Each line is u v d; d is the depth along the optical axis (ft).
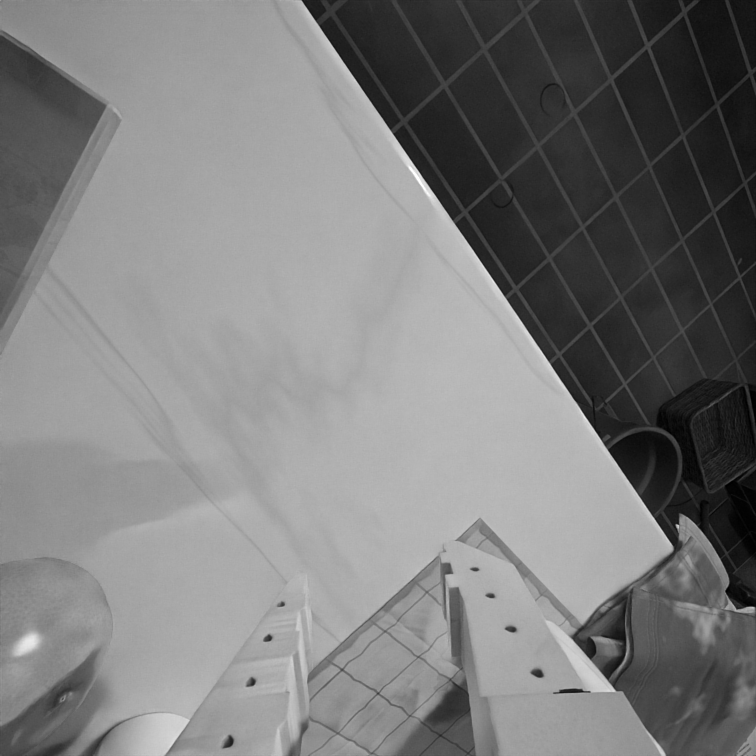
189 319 0.496
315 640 0.665
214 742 0.194
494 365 0.616
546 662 0.219
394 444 0.608
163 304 0.485
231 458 0.553
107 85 0.421
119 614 0.570
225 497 0.565
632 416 4.634
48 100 0.385
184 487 0.547
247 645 0.256
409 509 0.644
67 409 0.488
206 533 0.571
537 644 0.232
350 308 0.541
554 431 0.676
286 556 0.612
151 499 0.540
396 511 0.639
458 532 0.680
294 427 0.563
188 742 0.196
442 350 0.589
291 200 0.491
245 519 0.580
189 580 0.583
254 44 0.442
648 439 3.752
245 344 0.520
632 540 0.792
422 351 0.582
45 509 0.510
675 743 0.861
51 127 0.390
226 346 0.515
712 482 4.768
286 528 0.600
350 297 0.537
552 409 0.664
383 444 0.604
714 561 0.881
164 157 0.448
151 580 0.569
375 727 0.744
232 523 0.577
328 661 0.679
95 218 0.447
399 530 0.650
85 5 0.401
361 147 0.495
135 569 0.559
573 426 0.684
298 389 0.551
